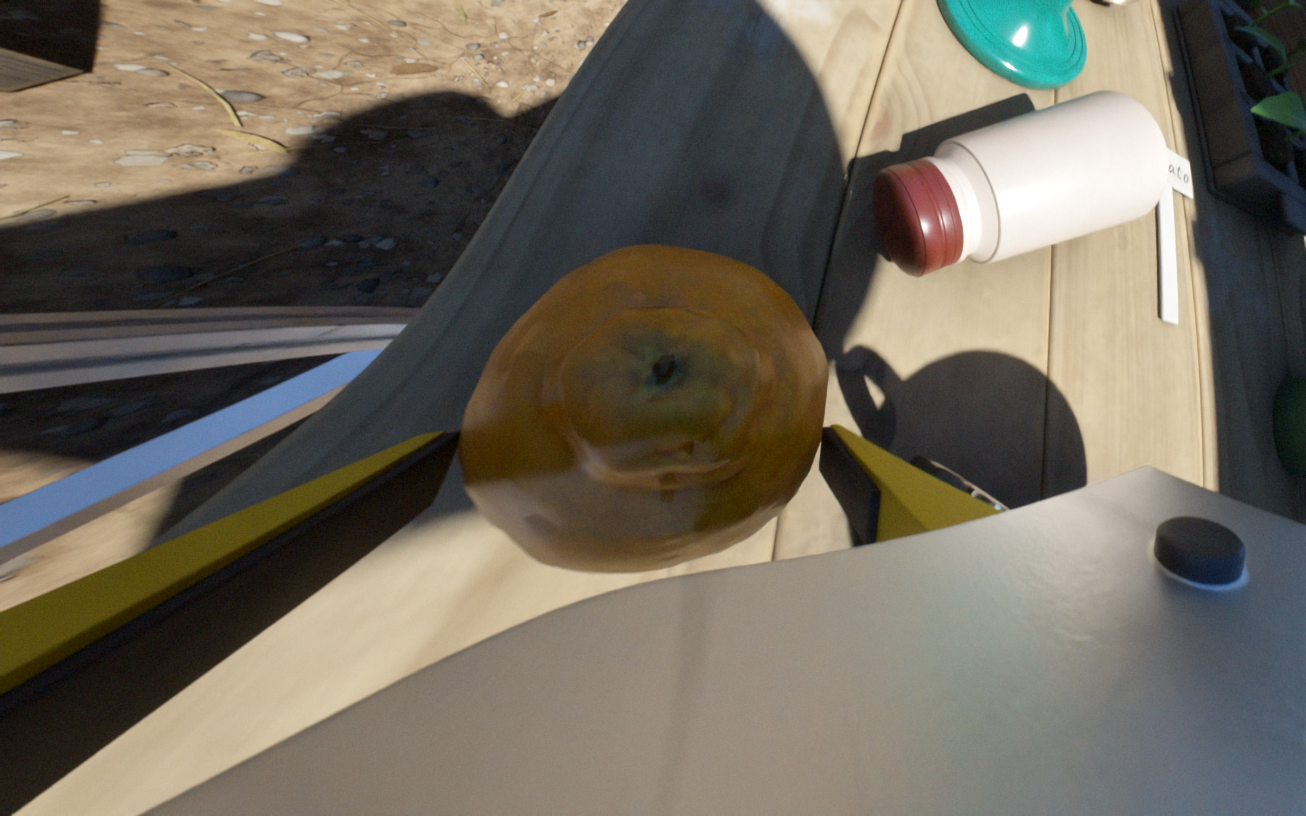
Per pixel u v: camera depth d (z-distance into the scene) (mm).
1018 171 136
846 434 90
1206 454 204
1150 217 244
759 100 147
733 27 150
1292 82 494
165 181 495
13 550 361
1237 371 241
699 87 136
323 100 566
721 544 63
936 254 128
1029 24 216
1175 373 211
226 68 544
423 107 615
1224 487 203
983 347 161
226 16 562
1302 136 348
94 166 484
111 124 498
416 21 648
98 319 284
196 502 440
